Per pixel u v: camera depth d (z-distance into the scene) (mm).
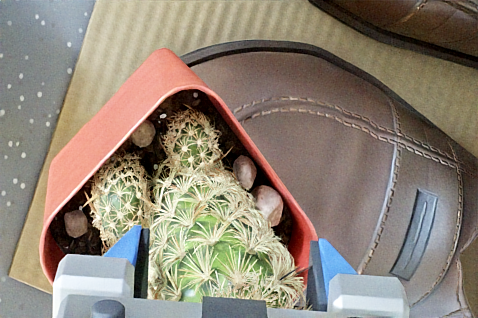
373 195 542
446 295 541
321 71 554
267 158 534
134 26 547
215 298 230
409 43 587
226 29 564
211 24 561
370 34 582
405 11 558
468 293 601
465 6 547
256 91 535
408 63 601
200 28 559
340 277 246
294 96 541
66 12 538
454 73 611
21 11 531
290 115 538
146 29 549
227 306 226
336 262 270
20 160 537
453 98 612
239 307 226
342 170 541
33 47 534
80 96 541
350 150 543
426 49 590
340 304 238
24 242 538
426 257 536
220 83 532
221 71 536
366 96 557
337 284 244
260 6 569
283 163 536
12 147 535
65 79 541
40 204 539
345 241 542
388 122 553
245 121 531
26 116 536
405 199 542
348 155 542
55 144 539
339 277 246
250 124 531
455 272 536
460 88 613
